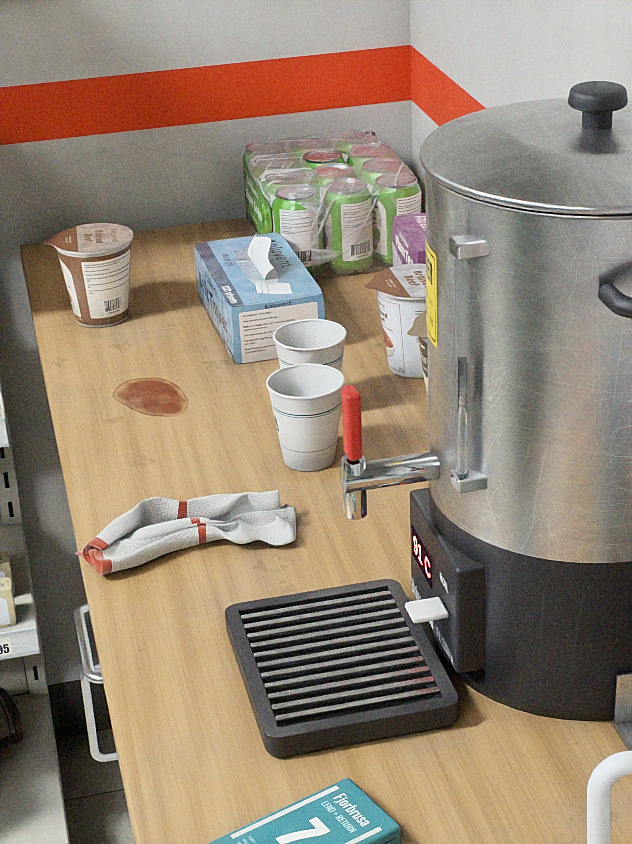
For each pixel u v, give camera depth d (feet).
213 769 4.044
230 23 7.259
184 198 7.577
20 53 7.104
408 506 5.156
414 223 6.424
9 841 7.393
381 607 4.527
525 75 6.027
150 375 6.110
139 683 4.378
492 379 3.797
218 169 7.552
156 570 4.883
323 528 5.059
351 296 6.707
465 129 3.945
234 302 6.081
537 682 4.114
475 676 4.239
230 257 6.495
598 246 3.533
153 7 7.149
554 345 3.668
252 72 7.381
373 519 5.094
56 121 7.273
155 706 4.284
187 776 4.024
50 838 7.399
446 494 4.104
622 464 3.783
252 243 6.423
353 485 4.071
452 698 4.131
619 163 3.614
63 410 5.878
